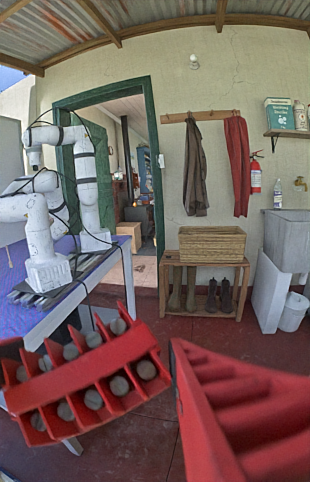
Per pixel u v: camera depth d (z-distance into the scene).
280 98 0.988
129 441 0.645
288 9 0.598
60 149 1.910
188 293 1.660
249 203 1.434
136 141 5.006
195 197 1.495
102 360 0.065
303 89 0.965
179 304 1.623
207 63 1.220
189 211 1.453
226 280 1.622
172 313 1.579
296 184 1.221
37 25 1.004
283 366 0.842
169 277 1.858
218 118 1.325
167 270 1.795
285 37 0.844
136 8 0.966
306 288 1.329
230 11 0.876
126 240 1.145
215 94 1.289
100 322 0.075
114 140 3.560
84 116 2.512
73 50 1.469
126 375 0.078
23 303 0.522
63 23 1.060
